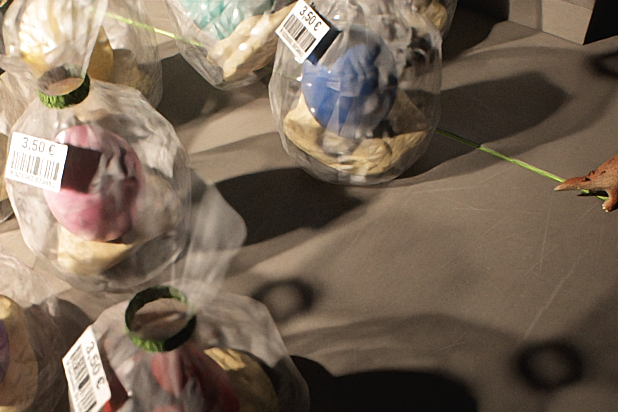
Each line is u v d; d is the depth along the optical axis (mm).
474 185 412
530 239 388
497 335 360
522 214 397
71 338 390
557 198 401
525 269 378
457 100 451
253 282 394
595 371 343
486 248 388
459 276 381
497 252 386
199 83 488
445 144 432
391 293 380
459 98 452
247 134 455
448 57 474
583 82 448
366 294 381
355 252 397
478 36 483
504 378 347
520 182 410
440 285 379
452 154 427
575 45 468
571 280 371
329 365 362
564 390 340
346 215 411
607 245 380
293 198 422
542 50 469
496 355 354
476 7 496
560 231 388
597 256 377
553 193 403
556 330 357
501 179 412
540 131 429
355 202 415
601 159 412
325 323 375
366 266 391
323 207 416
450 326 366
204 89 484
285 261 399
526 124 433
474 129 436
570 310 362
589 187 383
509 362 351
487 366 352
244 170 439
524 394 342
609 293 365
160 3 546
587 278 371
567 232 388
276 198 424
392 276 386
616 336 351
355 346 366
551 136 426
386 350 363
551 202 400
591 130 425
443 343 361
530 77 455
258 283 393
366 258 394
